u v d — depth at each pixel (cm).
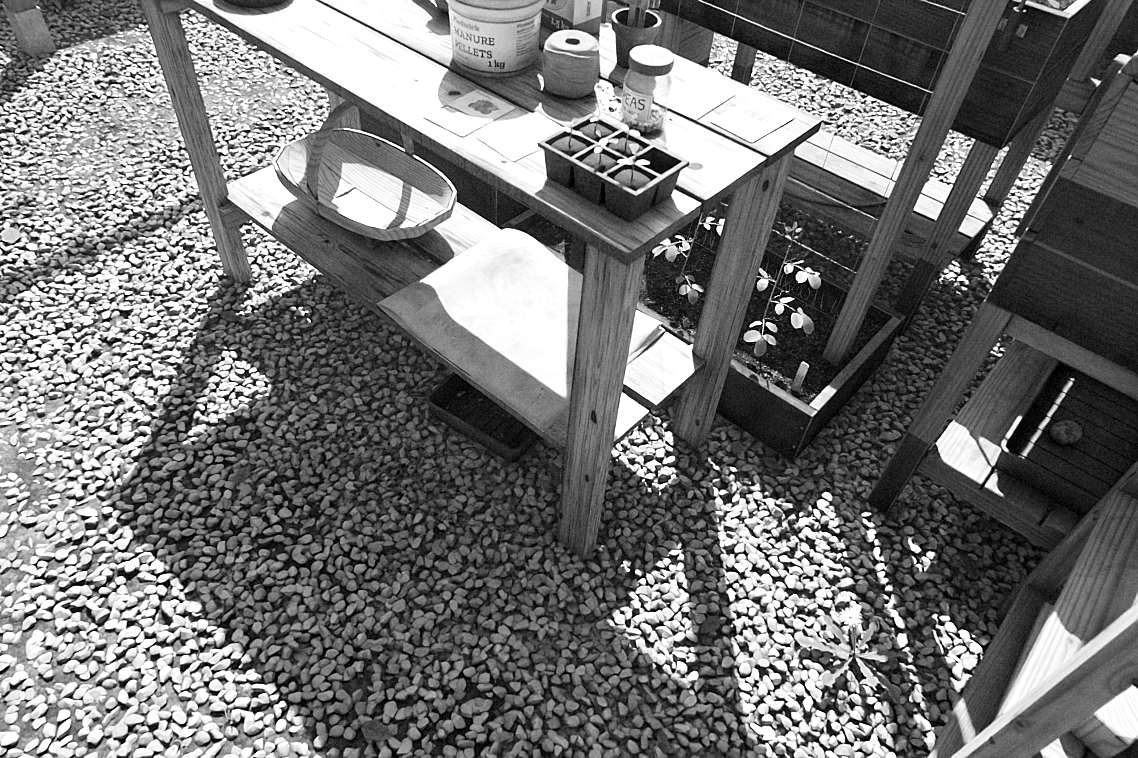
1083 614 105.0
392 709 130.2
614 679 136.3
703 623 143.5
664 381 150.6
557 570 149.3
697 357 155.5
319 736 126.6
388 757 125.6
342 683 134.0
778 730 133.6
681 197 103.3
